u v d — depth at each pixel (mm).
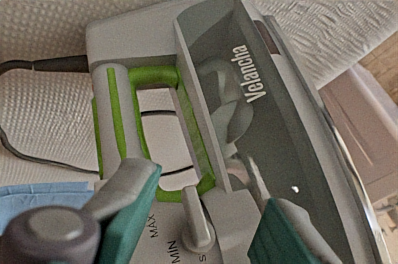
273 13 281
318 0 283
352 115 1504
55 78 274
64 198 486
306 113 181
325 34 329
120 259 56
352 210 162
